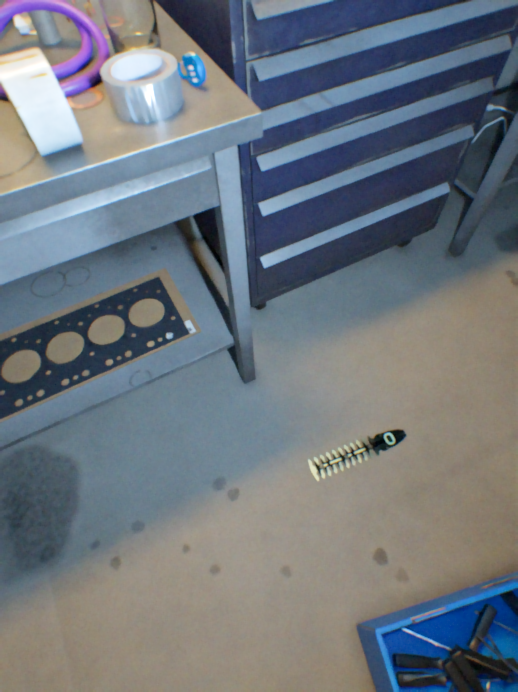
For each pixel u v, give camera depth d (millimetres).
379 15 783
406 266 1565
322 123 910
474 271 1545
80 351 1157
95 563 1060
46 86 468
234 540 1081
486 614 937
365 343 1390
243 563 1053
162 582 1035
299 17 717
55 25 701
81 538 1092
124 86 540
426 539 1073
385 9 780
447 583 1020
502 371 1323
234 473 1172
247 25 687
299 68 763
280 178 973
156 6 786
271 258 1167
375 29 799
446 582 1021
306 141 924
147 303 1241
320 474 1161
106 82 551
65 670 947
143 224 674
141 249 1365
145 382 1110
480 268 1552
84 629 987
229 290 946
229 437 1228
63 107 483
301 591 1018
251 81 762
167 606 1008
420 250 1606
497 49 964
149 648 965
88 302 1248
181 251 1356
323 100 854
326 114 897
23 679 940
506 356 1352
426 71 916
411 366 1340
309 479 1159
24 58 466
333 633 972
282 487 1149
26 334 1190
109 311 1227
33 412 1068
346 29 773
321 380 1320
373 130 968
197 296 1256
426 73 917
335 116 912
